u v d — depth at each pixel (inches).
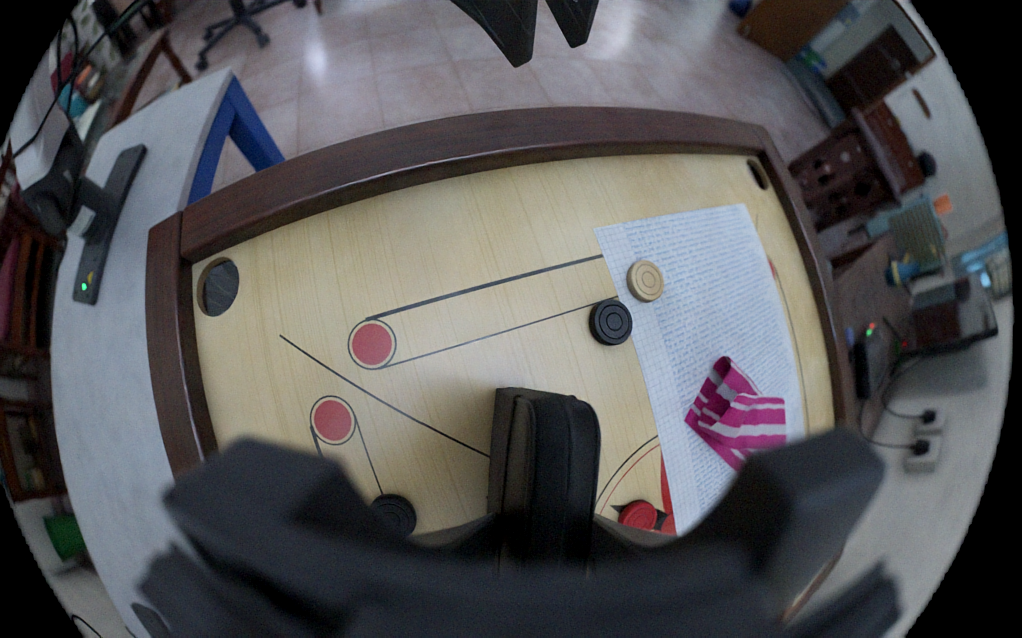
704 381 8.72
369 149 7.58
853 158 30.77
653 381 8.43
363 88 36.88
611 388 8.21
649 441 8.12
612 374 8.28
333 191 7.28
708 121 10.21
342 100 36.05
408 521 6.56
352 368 7.31
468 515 7.09
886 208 56.65
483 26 4.55
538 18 45.77
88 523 4.02
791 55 70.79
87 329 6.13
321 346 7.27
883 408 16.72
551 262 8.56
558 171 9.16
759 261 10.13
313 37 37.84
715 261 9.61
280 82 35.29
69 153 3.04
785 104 61.32
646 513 7.42
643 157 9.90
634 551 2.12
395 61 38.60
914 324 16.12
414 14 41.62
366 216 8.01
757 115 53.56
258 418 6.65
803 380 9.68
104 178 7.10
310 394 7.02
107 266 6.80
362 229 7.94
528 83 41.07
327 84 36.26
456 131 8.05
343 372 7.26
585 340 8.33
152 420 6.52
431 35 40.77
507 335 8.04
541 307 8.30
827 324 10.08
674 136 9.50
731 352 9.10
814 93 77.07
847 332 14.36
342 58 37.55
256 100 34.18
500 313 8.11
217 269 18.36
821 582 7.51
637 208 9.40
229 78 9.47
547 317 8.28
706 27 61.56
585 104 41.96
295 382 7.00
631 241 9.10
